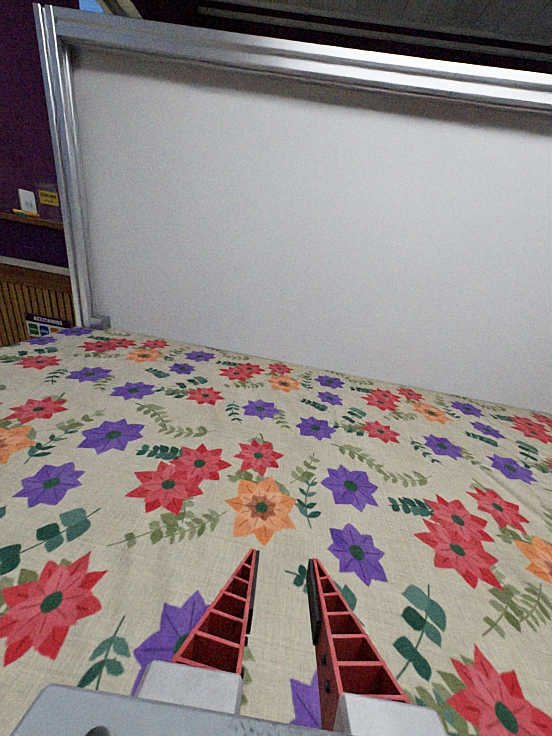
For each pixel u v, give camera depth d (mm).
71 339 693
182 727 59
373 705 77
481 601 271
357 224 638
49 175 1415
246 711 183
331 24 2424
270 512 324
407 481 411
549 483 465
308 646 218
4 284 1082
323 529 314
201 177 640
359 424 540
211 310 760
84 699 61
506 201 589
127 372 582
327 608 119
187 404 506
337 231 648
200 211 668
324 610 111
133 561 253
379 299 695
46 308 1102
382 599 258
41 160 1361
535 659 235
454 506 381
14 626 202
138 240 712
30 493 298
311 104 566
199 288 740
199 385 580
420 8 2225
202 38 520
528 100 498
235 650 91
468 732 191
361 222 636
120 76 588
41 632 201
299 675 202
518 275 639
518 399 751
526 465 503
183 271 728
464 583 284
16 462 331
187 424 452
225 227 675
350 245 656
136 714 60
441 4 2166
